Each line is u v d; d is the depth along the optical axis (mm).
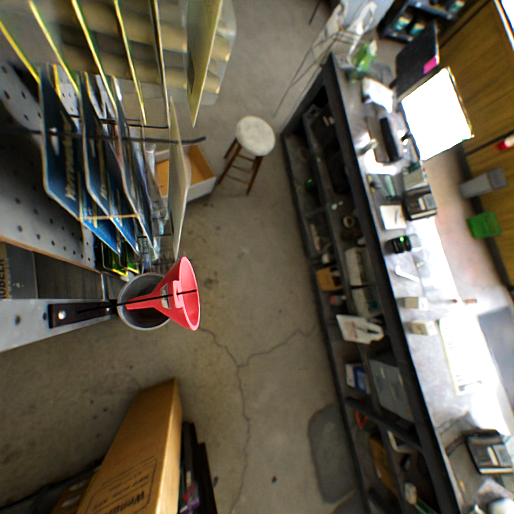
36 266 385
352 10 3518
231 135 2561
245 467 1965
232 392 2038
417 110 1830
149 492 820
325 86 1995
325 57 2025
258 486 1975
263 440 2056
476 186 3811
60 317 235
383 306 1723
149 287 560
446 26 4207
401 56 1983
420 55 1828
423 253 1819
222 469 1901
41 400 1603
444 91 1701
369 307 2091
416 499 1877
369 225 1746
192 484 1229
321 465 2191
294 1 3375
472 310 3483
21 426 1552
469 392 1686
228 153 2358
